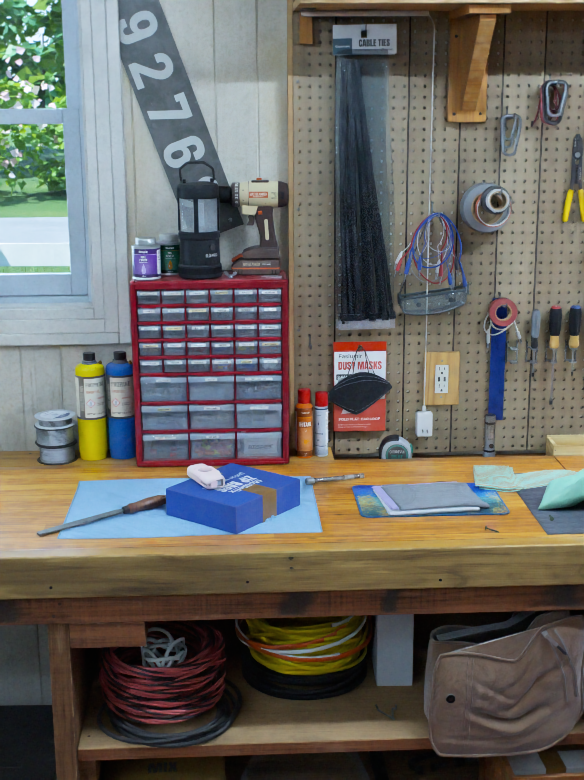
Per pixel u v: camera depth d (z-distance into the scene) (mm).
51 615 2378
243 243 2919
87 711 2631
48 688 3194
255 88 2827
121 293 2916
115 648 2671
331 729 2552
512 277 2950
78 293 2997
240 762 2997
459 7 2669
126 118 2829
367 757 3014
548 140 2870
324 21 2772
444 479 2779
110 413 2915
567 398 3038
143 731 2498
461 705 2463
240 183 2813
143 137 2842
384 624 2697
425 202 2892
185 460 2881
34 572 2335
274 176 2882
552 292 2965
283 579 2367
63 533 2449
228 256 2925
